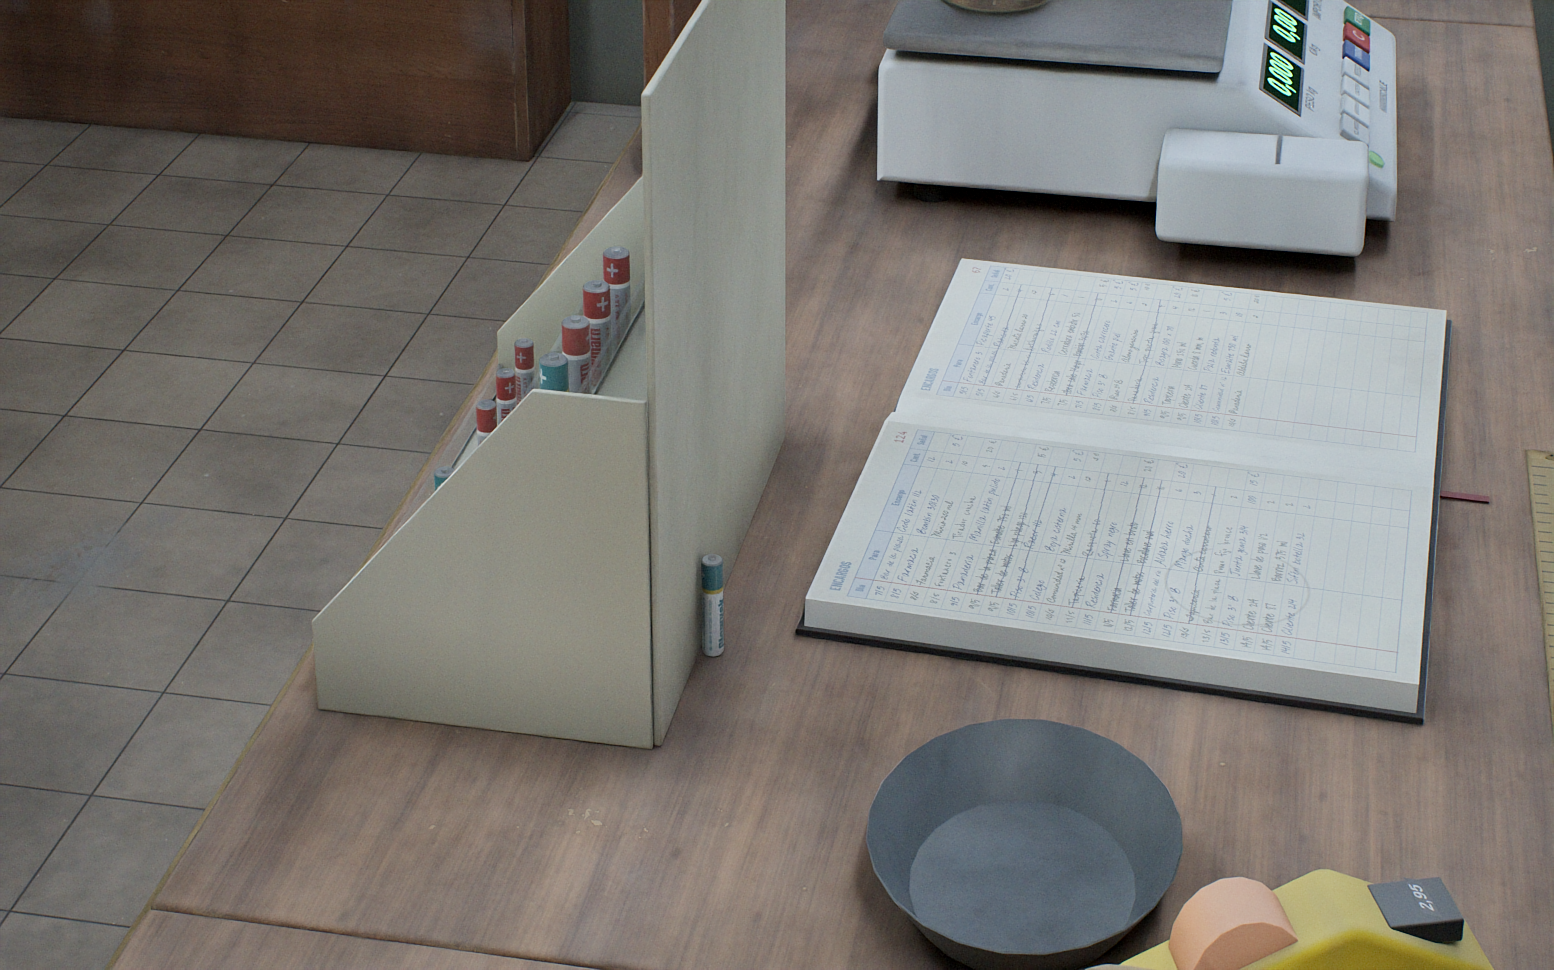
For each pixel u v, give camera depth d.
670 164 1.211
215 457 3.707
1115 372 1.587
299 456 3.709
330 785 1.252
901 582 1.373
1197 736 1.285
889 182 1.862
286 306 4.119
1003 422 1.540
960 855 1.201
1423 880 0.973
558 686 1.274
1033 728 1.243
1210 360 1.600
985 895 1.177
